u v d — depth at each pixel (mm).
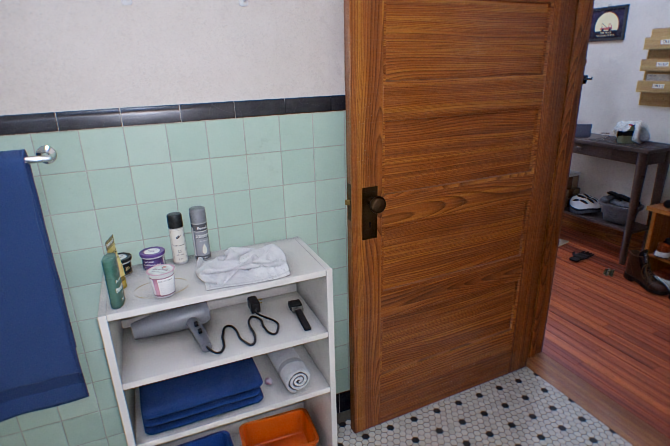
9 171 1063
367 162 1394
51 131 1157
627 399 1868
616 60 3207
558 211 1929
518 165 1691
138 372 1176
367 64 1298
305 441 1621
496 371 1991
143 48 1187
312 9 1326
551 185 1784
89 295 1320
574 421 1763
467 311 1810
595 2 3279
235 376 1349
